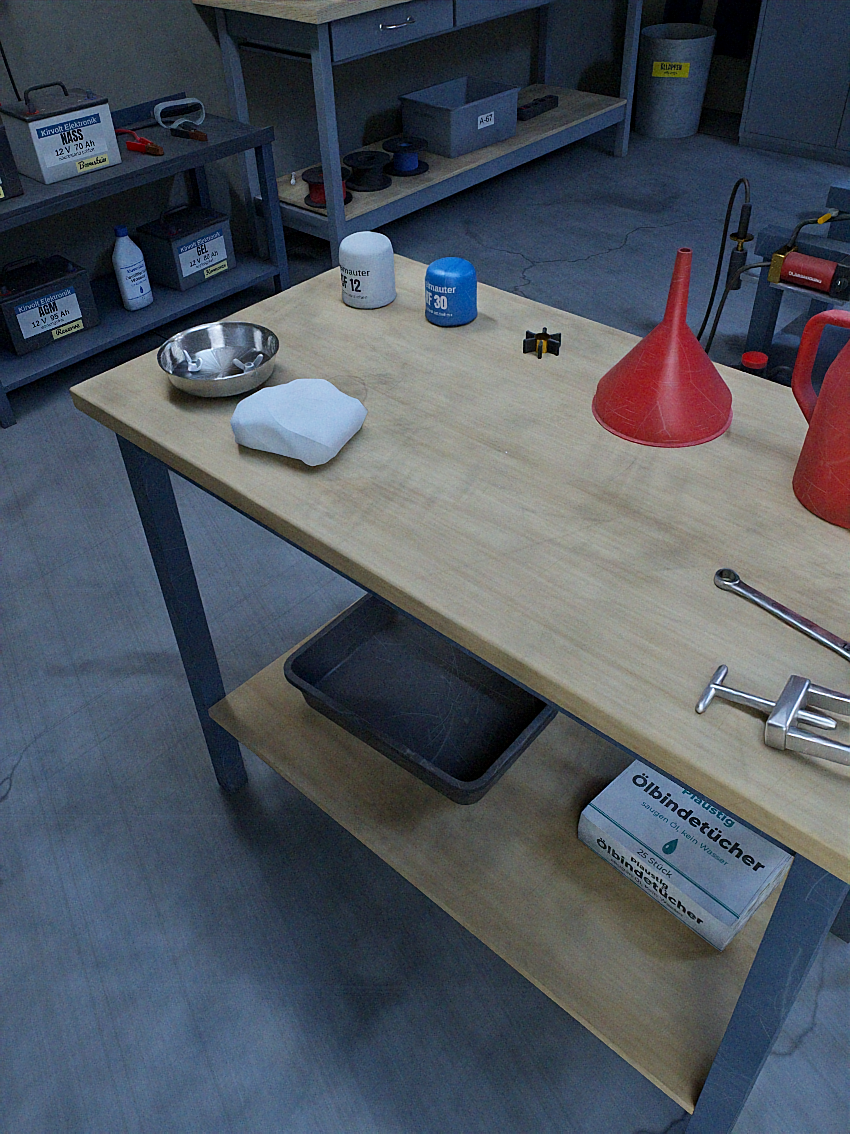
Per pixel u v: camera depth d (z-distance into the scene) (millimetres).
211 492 1142
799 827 666
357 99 3694
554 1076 1319
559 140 3886
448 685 1560
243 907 1533
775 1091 1294
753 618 824
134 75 2991
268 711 1538
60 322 2813
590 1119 1276
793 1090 1294
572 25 4460
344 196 3280
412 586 873
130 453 1228
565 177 4098
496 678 1568
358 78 3654
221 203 3432
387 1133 1273
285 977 1442
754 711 745
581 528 929
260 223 3483
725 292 2323
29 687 1923
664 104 4352
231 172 3408
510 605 849
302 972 1447
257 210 3433
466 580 877
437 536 928
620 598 850
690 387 1016
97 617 2074
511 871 1300
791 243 2244
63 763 1771
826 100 3979
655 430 1023
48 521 2349
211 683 1526
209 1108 1305
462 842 1338
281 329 1282
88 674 1944
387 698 1544
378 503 973
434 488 989
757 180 3976
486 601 854
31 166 2625
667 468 1000
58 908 1545
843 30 3805
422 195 3423
